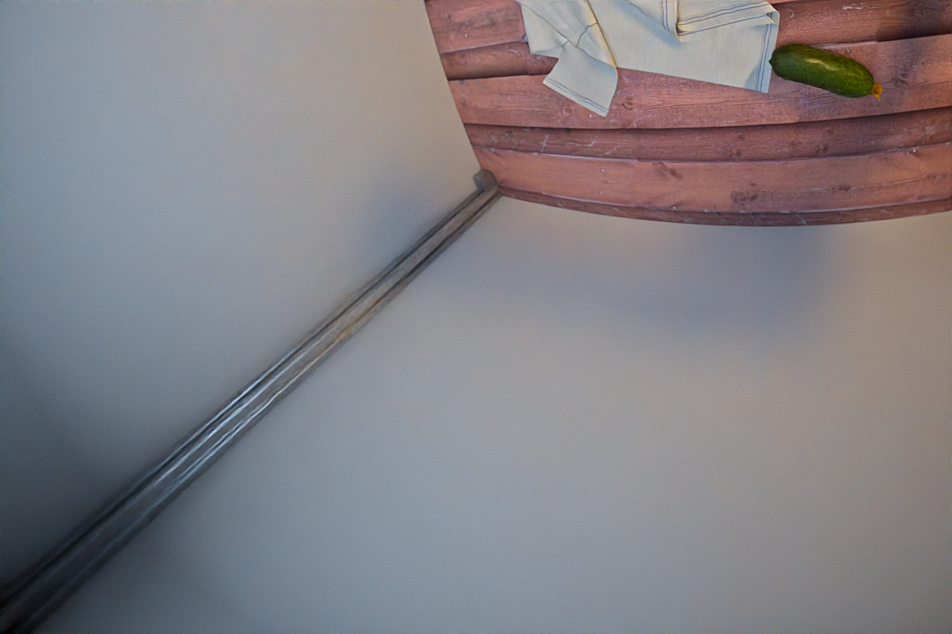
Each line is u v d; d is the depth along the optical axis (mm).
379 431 164
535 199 653
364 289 361
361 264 380
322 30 398
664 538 90
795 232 426
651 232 514
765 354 252
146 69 147
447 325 343
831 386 187
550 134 568
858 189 384
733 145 441
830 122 377
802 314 288
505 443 179
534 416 214
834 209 407
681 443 173
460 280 440
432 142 586
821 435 143
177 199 158
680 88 446
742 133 430
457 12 571
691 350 284
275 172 293
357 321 312
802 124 394
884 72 332
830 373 201
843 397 170
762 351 258
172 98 174
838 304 281
